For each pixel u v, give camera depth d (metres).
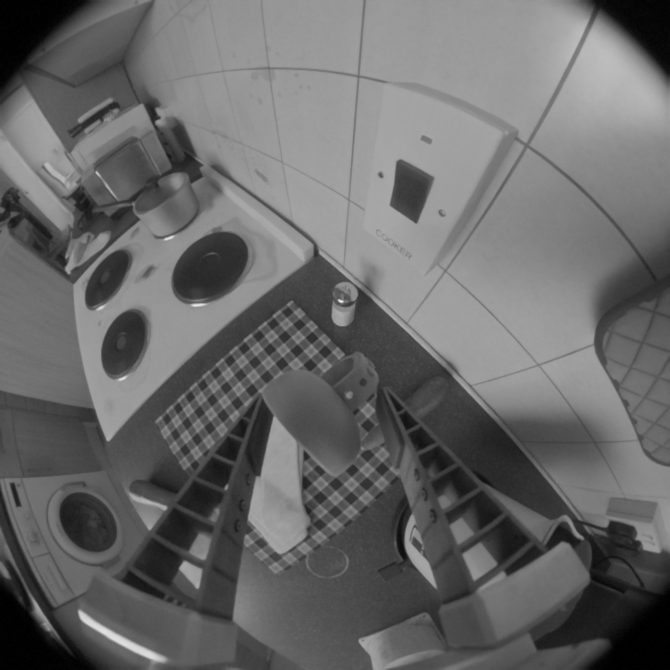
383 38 0.080
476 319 0.237
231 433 0.066
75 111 0.362
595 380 0.134
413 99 0.090
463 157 0.100
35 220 0.755
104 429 0.288
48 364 0.418
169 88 0.325
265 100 0.207
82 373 0.583
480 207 0.147
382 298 0.376
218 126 0.337
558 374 0.174
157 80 0.324
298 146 0.246
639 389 0.071
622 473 0.123
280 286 0.391
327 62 0.121
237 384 0.325
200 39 0.141
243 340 0.350
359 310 0.379
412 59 0.086
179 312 0.381
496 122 0.078
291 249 0.425
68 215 1.592
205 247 0.427
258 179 0.398
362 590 0.216
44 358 0.399
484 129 0.078
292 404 0.064
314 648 0.158
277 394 0.067
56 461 0.527
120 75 0.407
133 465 0.264
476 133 0.083
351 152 0.200
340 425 0.069
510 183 0.114
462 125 0.085
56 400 0.459
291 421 0.063
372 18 0.068
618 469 0.129
